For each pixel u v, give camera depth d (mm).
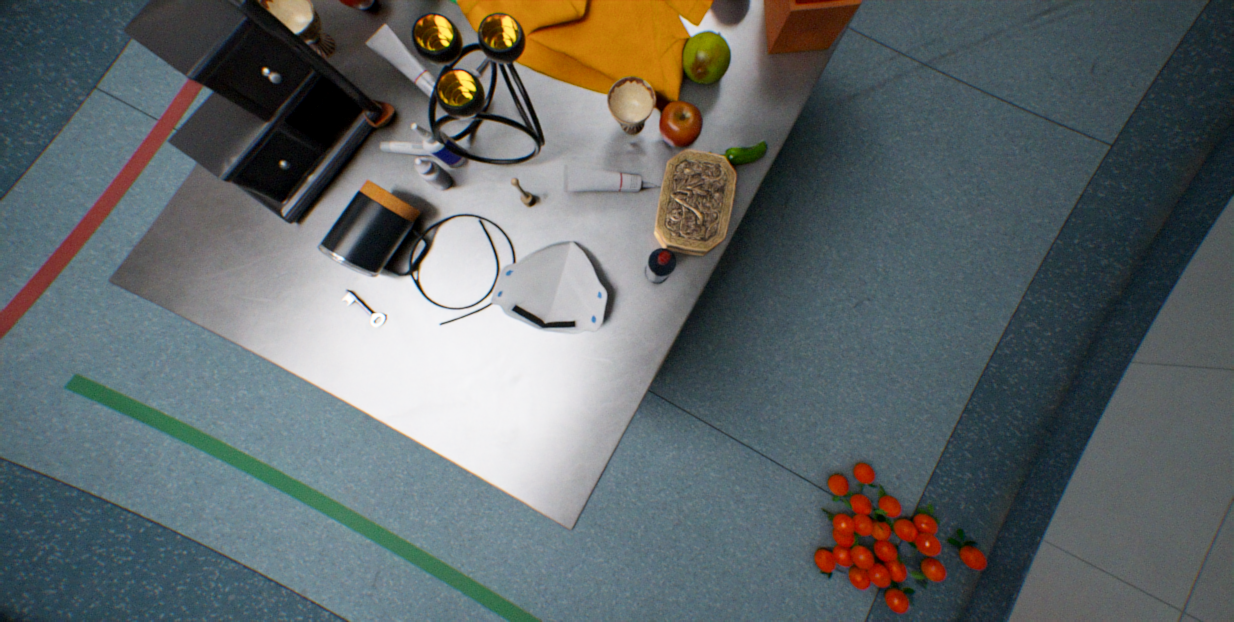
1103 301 1663
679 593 1579
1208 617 1152
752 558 1589
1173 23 1741
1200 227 1580
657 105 783
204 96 1716
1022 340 1652
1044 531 1485
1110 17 1744
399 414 743
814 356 1645
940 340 1651
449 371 748
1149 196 1693
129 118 1708
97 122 1706
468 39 794
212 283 759
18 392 1632
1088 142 1709
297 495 1603
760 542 1593
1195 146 1706
